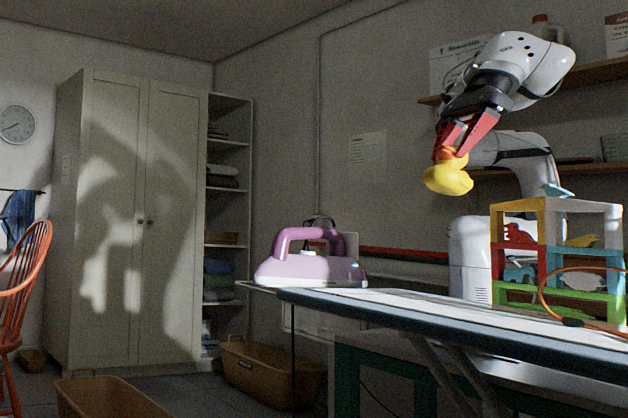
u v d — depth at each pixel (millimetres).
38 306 3102
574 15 1731
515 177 1823
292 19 2895
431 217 2134
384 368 862
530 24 1852
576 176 1688
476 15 2033
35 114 3183
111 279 2763
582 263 1408
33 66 3201
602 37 1655
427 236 2143
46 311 3052
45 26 3234
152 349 2831
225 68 3622
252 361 2591
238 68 3478
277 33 3114
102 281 2741
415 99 2247
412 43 2283
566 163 1615
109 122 2827
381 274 1890
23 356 2859
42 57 3230
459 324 597
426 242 2145
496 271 731
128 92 2889
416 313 664
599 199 1628
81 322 2676
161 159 2944
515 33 783
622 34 1490
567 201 658
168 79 3596
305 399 2480
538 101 1808
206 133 3074
